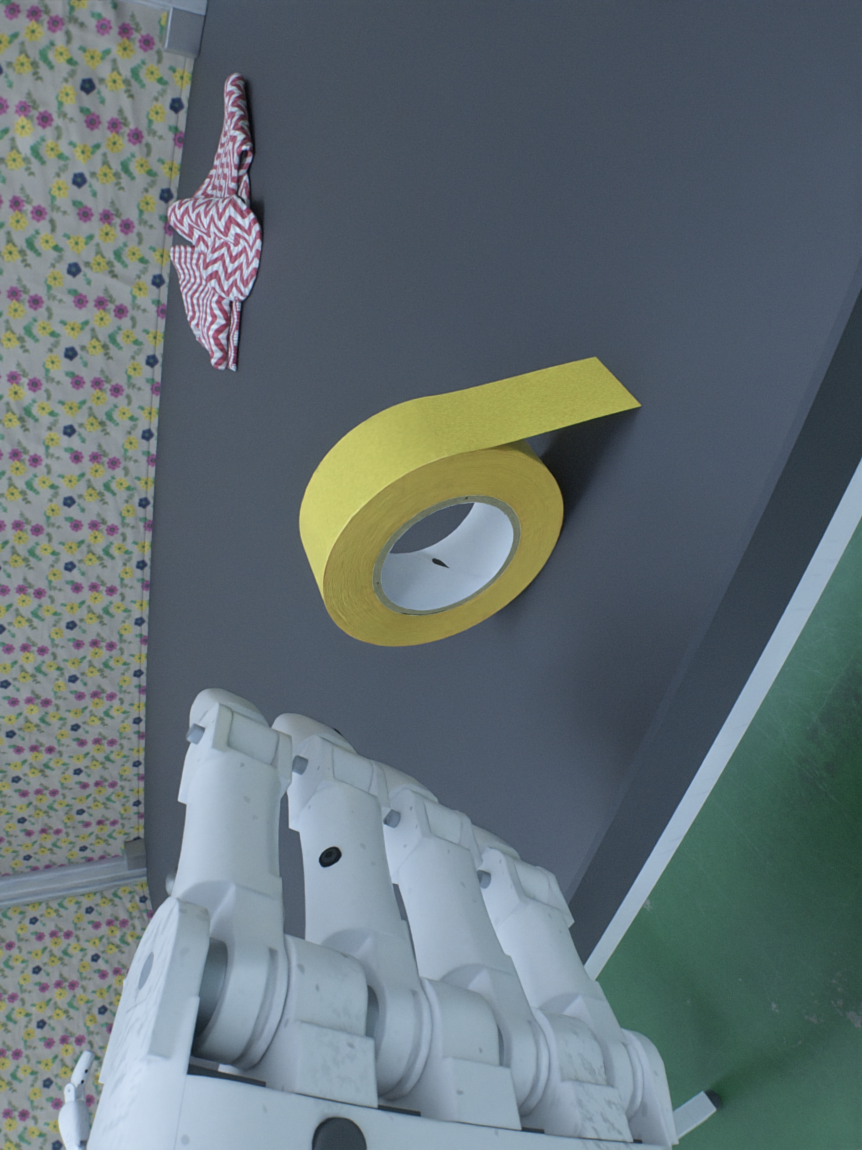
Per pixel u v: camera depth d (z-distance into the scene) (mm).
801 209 119
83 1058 530
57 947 1041
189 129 667
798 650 941
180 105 678
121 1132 52
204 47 613
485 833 140
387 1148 60
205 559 596
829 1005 887
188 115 675
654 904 1182
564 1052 86
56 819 1077
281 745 111
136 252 734
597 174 165
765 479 129
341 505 149
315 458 346
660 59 145
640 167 153
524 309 193
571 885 183
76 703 989
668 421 150
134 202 707
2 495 794
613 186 161
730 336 135
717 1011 1058
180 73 661
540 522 174
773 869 975
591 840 175
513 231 196
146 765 1079
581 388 160
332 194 319
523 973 107
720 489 138
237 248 445
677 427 148
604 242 164
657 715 155
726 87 130
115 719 1037
